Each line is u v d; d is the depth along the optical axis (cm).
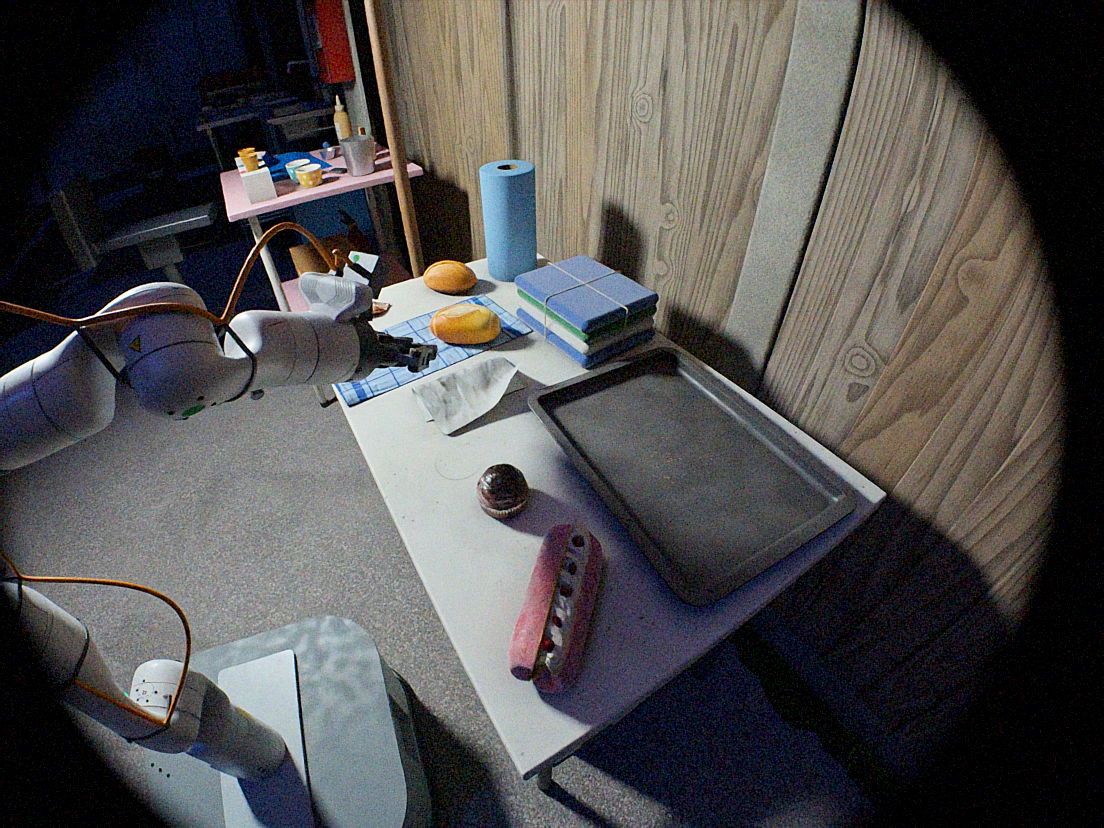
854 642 83.8
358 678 83.0
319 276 47.1
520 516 58.3
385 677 86.3
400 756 73.6
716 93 68.9
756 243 73.3
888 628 76.0
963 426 55.4
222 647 87.0
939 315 53.8
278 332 40.1
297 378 43.4
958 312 51.7
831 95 54.1
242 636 117.8
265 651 86.6
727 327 85.4
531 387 76.7
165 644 115.4
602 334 76.8
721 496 58.7
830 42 50.9
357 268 48.0
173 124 504.4
